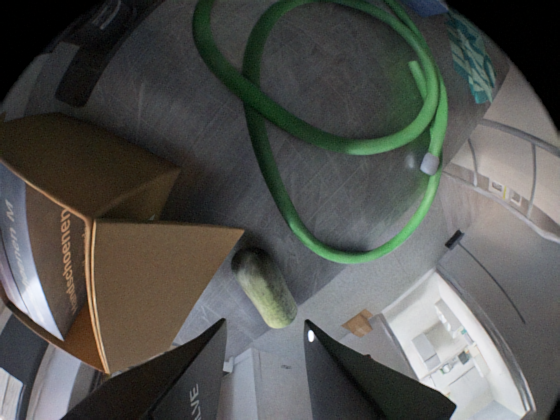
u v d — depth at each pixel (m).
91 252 0.061
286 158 0.167
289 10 0.055
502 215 0.954
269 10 0.052
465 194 1.098
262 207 0.198
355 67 0.104
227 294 0.274
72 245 0.117
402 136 0.134
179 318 0.187
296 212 0.193
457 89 0.088
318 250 0.223
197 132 0.139
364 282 1.615
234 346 0.377
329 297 1.669
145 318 0.136
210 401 0.060
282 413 1.618
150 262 0.096
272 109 0.111
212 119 0.133
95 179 0.064
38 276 0.070
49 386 0.396
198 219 0.196
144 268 0.095
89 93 0.069
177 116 0.124
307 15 0.061
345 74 0.110
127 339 0.137
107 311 0.093
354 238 0.240
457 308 1.585
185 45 0.075
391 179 0.189
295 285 0.280
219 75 0.090
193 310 0.288
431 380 2.877
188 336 0.336
